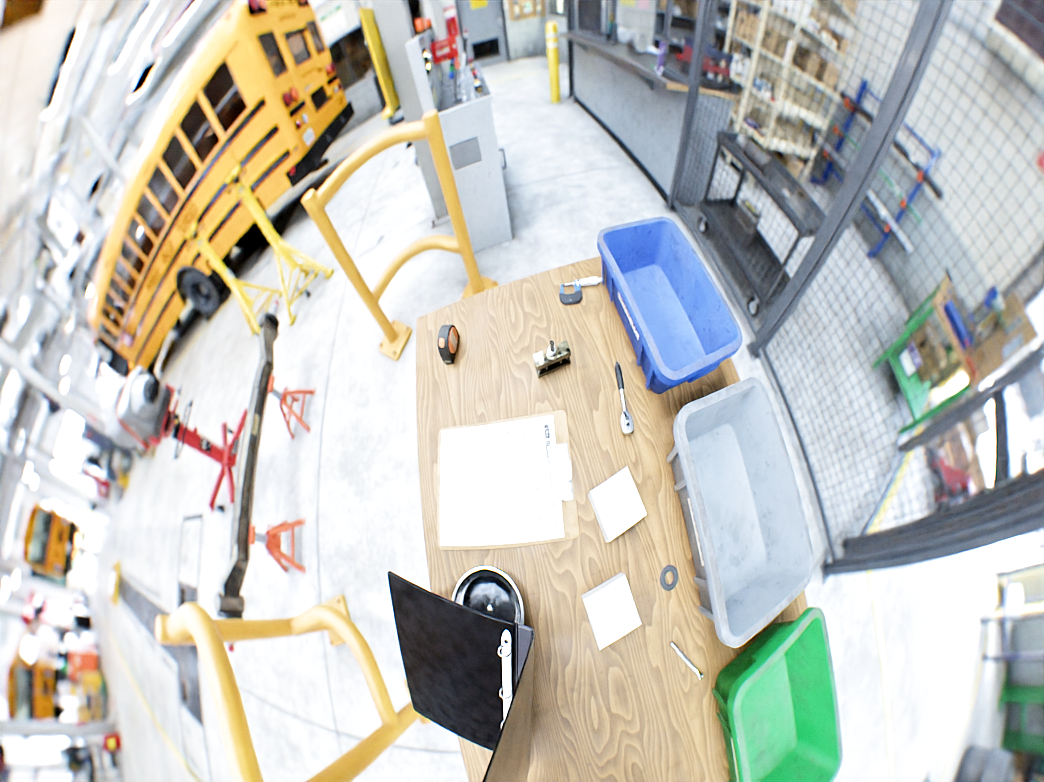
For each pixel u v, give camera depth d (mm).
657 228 677
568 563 491
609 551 489
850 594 695
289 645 981
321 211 973
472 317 755
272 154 2089
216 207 1954
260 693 775
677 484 481
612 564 478
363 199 2953
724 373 603
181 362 2818
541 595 470
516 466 577
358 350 1856
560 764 314
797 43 1081
